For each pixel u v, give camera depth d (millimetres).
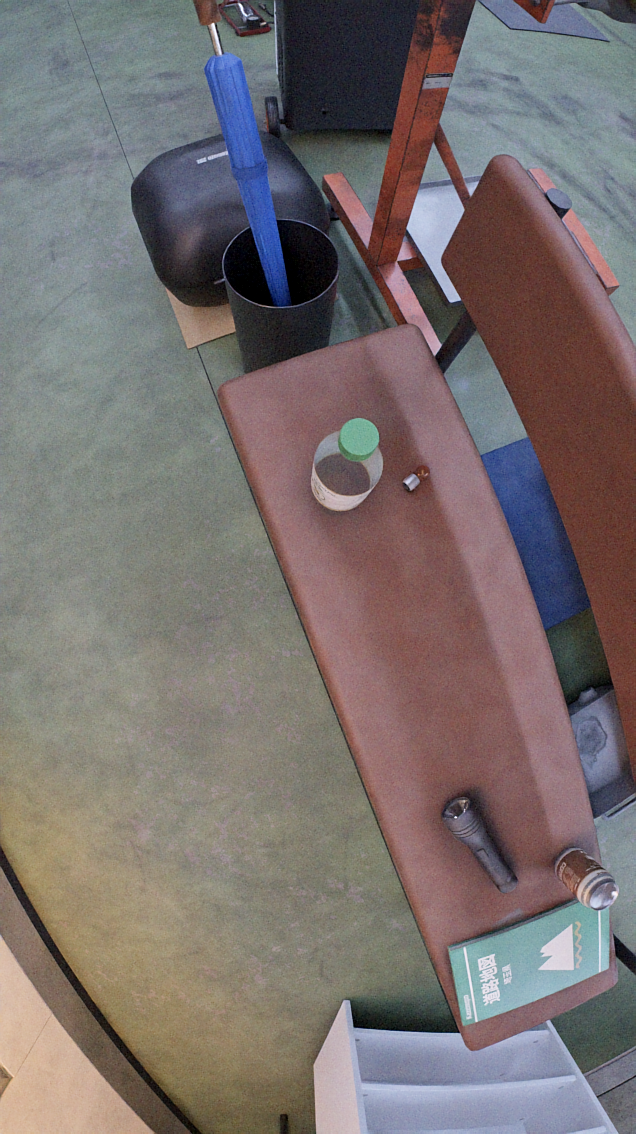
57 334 1063
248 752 1026
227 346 1057
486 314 432
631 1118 724
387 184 710
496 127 1081
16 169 1088
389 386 600
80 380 1057
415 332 603
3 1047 631
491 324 432
